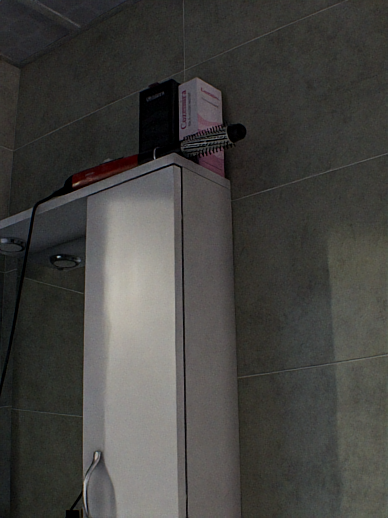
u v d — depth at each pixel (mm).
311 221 1174
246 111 1313
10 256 1666
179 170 1189
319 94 1219
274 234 1215
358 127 1156
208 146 1186
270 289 1195
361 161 1140
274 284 1192
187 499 1040
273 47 1306
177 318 1109
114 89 1564
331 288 1124
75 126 1621
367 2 1196
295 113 1242
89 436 1164
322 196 1171
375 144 1129
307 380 1114
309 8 1273
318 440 1078
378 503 993
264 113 1285
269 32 1322
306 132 1219
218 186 1265
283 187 1224
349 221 1130
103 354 1185
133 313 1162
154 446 1075
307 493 1067
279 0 1323
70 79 1677
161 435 1071
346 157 1158
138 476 1081
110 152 1524
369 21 1185
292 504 1079
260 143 1276
